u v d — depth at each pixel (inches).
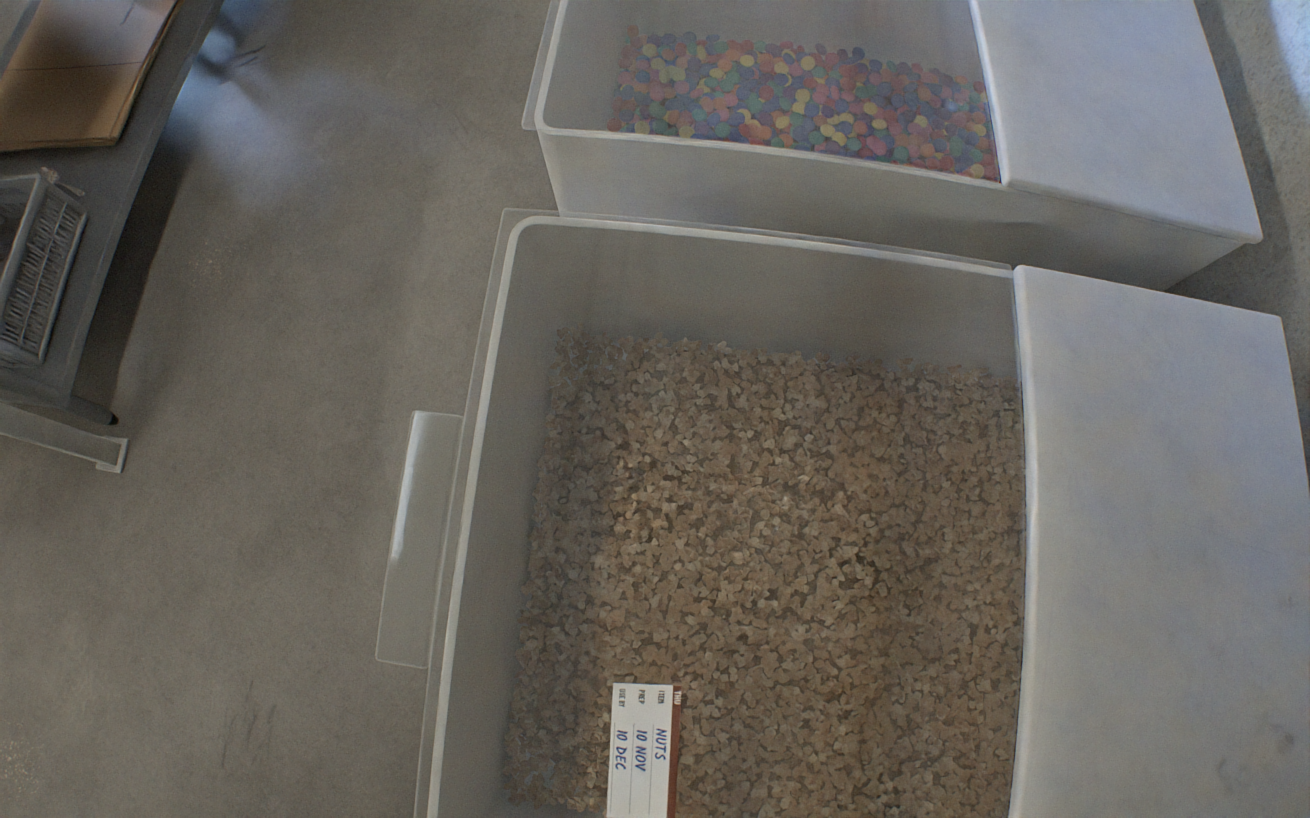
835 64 22.01
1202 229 11.62
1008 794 12.91
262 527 53.82
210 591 52.33
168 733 49.05
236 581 52.61
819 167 12.25
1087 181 11.65
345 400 56.68
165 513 53.98
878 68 21.82
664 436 15.33
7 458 55.10
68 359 48.65
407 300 59.02
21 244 44.70
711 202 13.97
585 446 15.27
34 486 54.41
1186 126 12.14
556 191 14.33
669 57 21.92
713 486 14.90
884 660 13.82
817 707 13.60
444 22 67.67
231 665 50.78
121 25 56.76
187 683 50.24
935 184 12.17
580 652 14.07
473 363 57.52
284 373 57.31
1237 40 14.63
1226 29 14.99
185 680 50.30
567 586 14.42
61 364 48.50
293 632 51.64
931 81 21.85
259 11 69.16
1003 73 12.30
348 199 61.80
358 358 57.65
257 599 52.26
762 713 13.39
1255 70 14.09
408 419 56.26
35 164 54.01
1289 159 13.15
